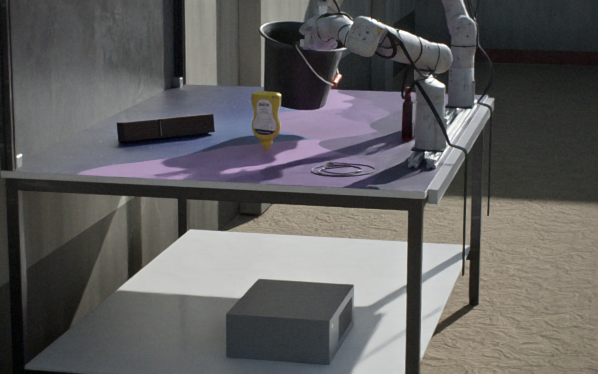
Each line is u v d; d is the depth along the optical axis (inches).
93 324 203.17
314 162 186.90
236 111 223.81
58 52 198.01
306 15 358.36
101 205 225.29
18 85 185.64
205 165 184.91
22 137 187.65
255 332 188.48
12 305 185.41
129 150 194.13
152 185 178.19
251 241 246.97
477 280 244.21
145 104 229.83
